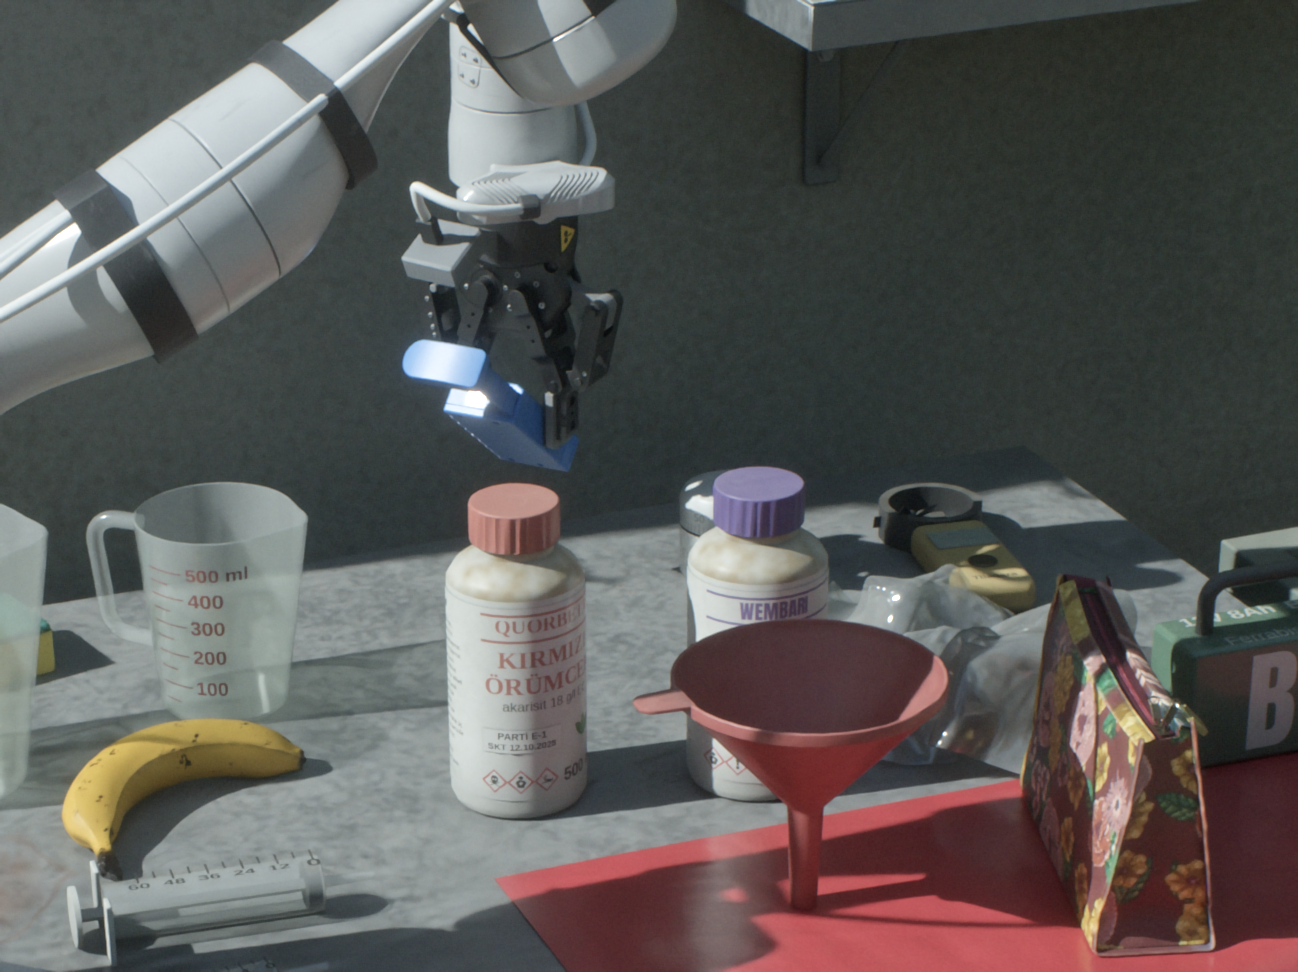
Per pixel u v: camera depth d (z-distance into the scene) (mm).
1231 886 1845
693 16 2288
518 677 1911
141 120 2213
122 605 2245
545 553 1902
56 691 2136
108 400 2290
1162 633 1955
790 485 1902
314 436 2342
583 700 1943
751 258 2376
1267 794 1934
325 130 1633
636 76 2295
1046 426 2501
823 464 2463
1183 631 1951
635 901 1864
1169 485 2553
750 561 1898
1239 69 2419
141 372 2287
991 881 1863
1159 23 2386
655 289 2366
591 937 1832
